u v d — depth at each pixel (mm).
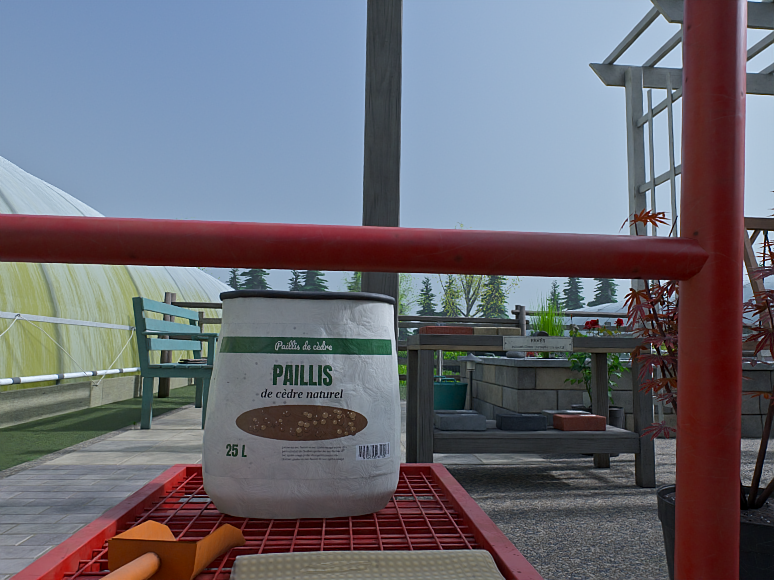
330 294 873
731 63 269
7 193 4830
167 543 570
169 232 249
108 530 757
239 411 850
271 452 834
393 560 639
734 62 269
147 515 850
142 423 3759
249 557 629
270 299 870
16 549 1513
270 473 831
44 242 244
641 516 1925
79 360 4918
